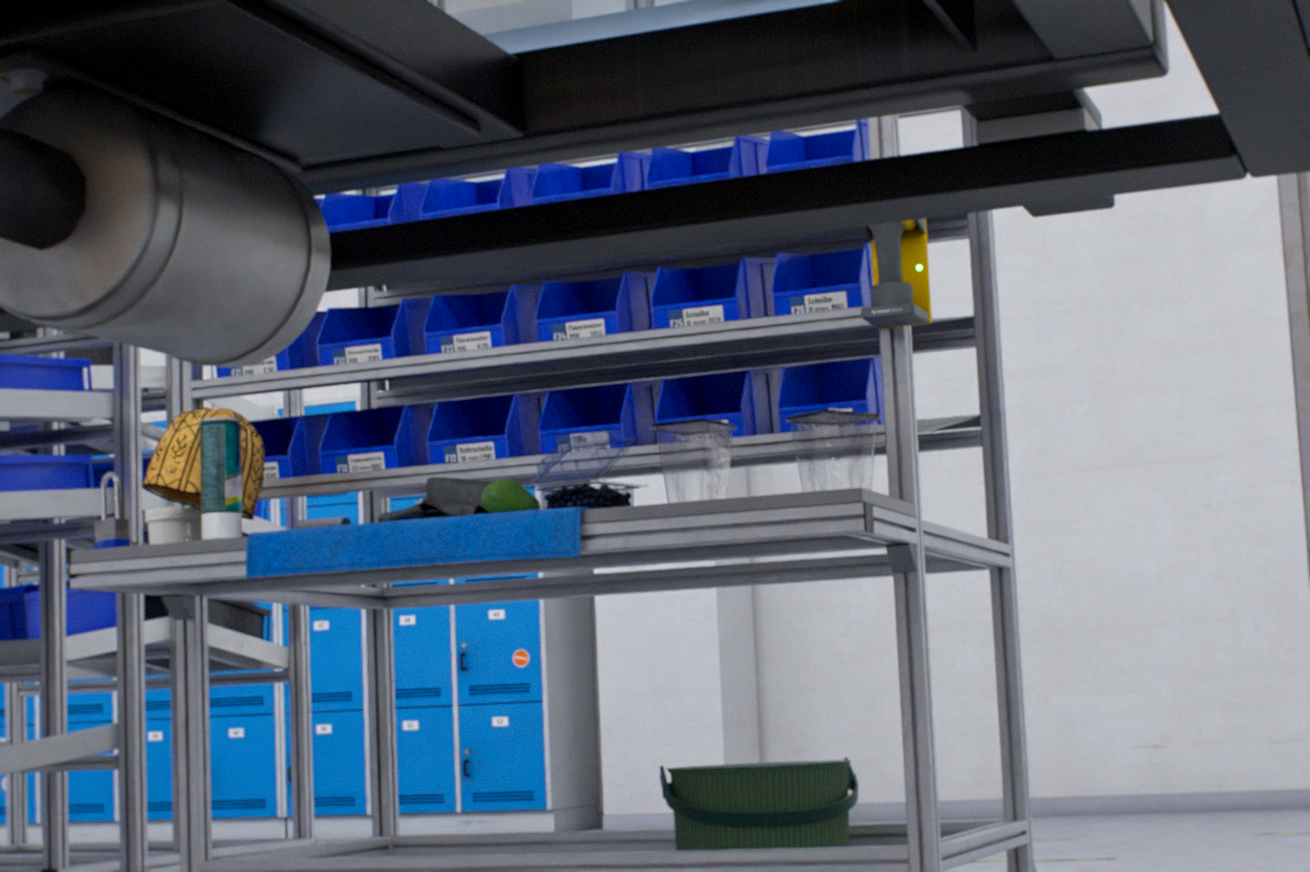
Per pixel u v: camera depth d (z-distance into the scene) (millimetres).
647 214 1250
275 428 3897
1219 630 8159
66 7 1288
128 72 1009
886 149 3315
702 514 3053
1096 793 8258
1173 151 1147
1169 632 8224
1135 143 1155
